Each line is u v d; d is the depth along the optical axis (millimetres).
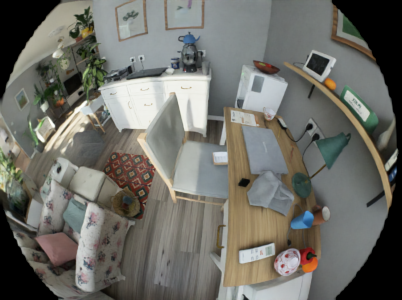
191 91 1240
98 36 854
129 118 1608
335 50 179
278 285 223
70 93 2850
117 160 1487
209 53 1206
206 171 875
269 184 475
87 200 735
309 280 173
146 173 1383
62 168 779
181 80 1158
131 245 869
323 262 193
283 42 638
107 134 1827
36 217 354
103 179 924
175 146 773
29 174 1056
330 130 382
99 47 1009
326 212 314
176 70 1283
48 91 1490
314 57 312
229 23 855
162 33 1008
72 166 881
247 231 395
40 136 1421
